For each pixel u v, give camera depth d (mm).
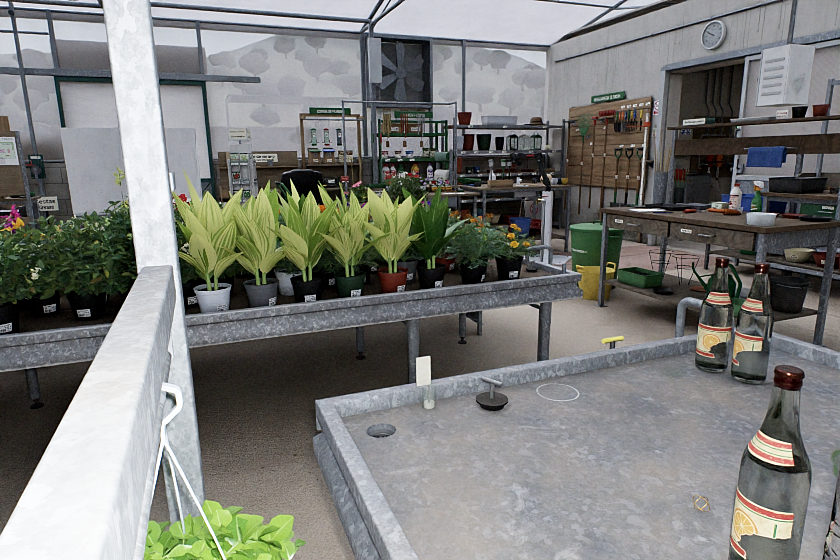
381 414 1075
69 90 6629
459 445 956
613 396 1141
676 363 1316
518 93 9025
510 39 8676
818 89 5202
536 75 9082
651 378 1230
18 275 1853
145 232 567
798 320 4004
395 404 1104
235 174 5404
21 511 173
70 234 1964
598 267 4833
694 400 1117
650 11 7166
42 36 6541
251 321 2098
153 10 6768
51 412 2697
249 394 2872
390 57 7962
